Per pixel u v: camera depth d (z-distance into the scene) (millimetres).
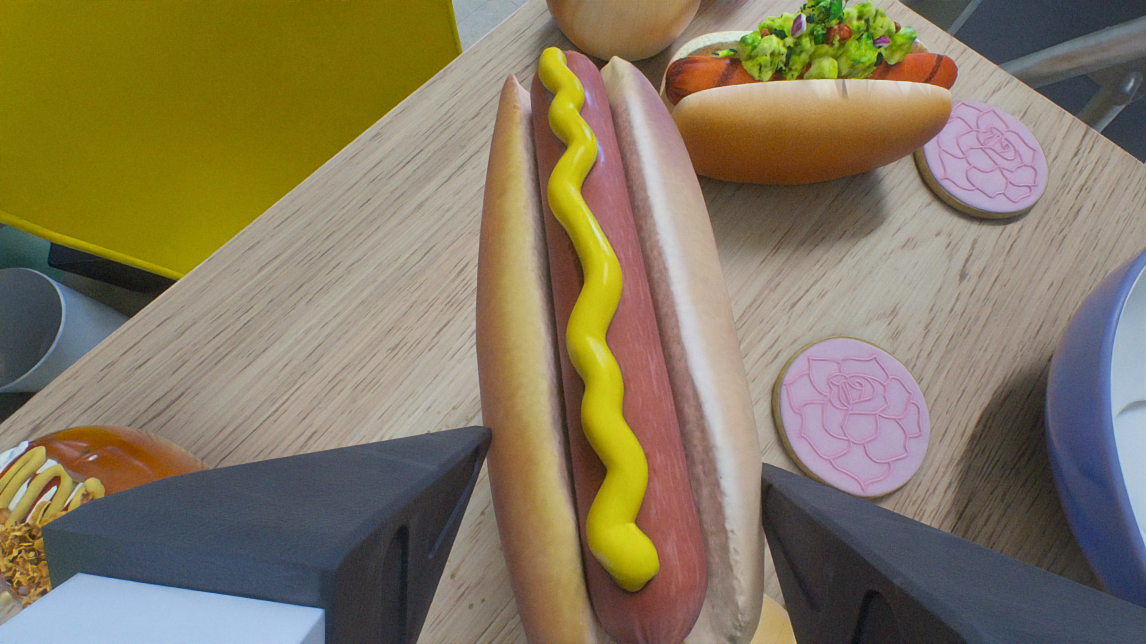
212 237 456
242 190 462
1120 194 275
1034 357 244
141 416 212
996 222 265
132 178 383
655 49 253
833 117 206
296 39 423
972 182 261
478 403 222
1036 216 268
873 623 53
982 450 229
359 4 440
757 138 210
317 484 54
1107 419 158
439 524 71
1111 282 182
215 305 228
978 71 295
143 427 211
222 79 399
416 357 226
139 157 381
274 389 218
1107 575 163
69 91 326
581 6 234
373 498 52
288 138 472
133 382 216
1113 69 305
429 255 241
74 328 690
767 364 235
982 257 258
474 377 225
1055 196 272
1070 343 184
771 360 235
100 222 378
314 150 497
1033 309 251
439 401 221
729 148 215
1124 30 276
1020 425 233
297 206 244
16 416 209
